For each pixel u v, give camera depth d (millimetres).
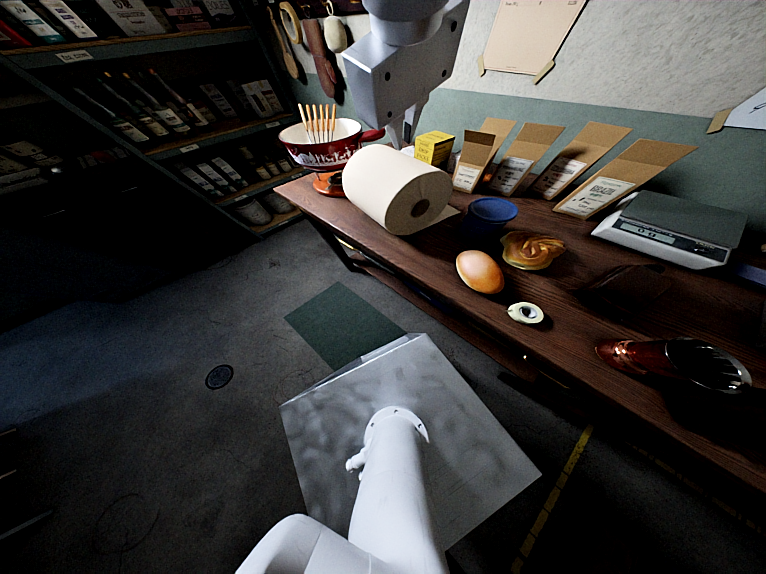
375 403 349
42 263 993
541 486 763
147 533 750
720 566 637
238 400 997
